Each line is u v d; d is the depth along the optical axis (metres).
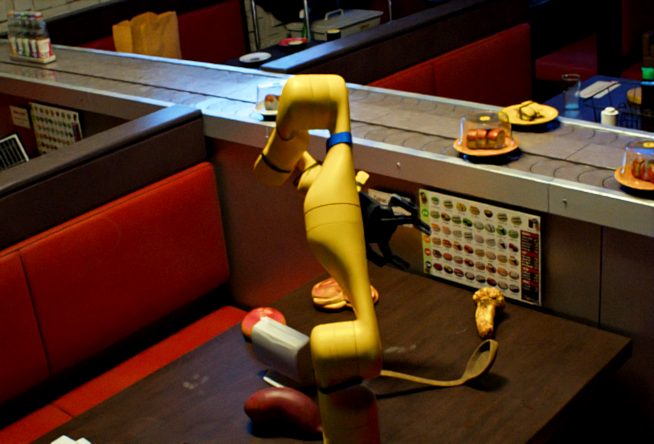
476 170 2.128
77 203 2.460
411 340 2.088
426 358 2.015
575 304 2.087
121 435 1.855
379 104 2.639
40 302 2.392
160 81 3.110
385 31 3.377
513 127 2.345
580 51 5.275
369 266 2.437
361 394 1.520
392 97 2.689
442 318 2.161
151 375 2.054
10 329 2.335
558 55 5.224
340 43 3.270
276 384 1.970
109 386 2.554
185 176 2.689
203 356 2.109
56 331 2.446
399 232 2.380
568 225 2.025
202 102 2.837
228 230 2.863
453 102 2.581
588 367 1.913
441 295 2.260
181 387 2.000
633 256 1.938
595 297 2.043
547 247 2.085
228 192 2.795
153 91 3.018
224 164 2.760
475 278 2.244
